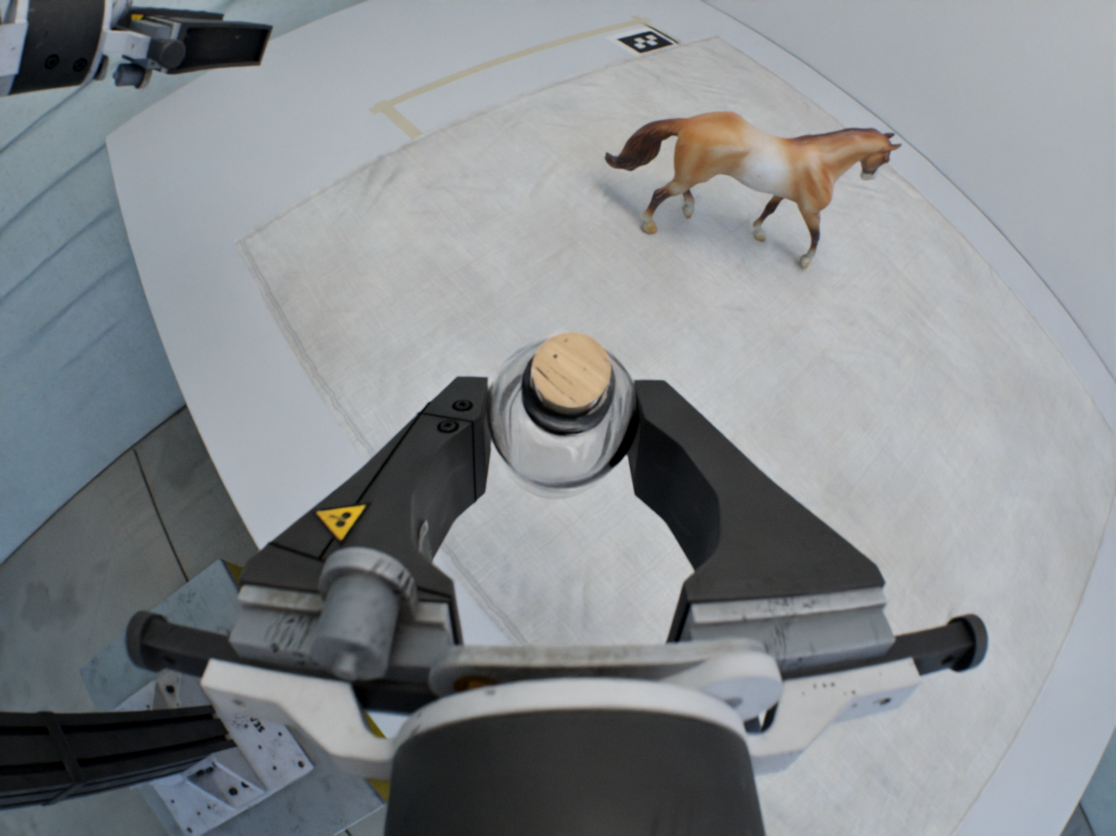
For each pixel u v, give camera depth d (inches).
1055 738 12.20
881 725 12.69
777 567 3.93
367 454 14.78
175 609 22.55
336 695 3.22
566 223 18.57
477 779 2.15
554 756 2.19
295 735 21.06
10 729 7.85
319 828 19.26
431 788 2.22
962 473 16.15
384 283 17.01
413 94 21.18
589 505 14.78
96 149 22.49
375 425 15.13
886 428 16.54
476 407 5.67
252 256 17.13
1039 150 17.48
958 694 13.05
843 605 3.62
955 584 14.54
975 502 15.75
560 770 2.12
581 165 19.86
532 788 2.06
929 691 13.10
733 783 2.28
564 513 14.64
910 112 22.65
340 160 19.26
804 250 19.25
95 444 39.22
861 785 11.93
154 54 6.08
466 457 5.55
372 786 20.93
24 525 36.41
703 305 17.69
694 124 14.65
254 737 20.37
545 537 14.34
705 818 2.01
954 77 19.12
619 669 2.81
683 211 18.83
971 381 17.78
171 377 41.94
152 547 40.39
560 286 17.46
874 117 24.47
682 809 2.01
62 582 37.32
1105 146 13.99
